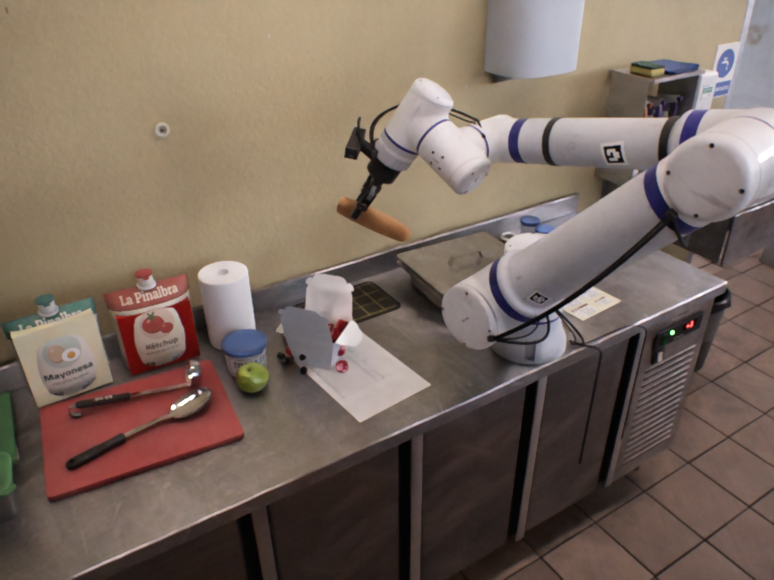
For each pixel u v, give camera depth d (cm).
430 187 202.0
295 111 166.9
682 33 234.2
